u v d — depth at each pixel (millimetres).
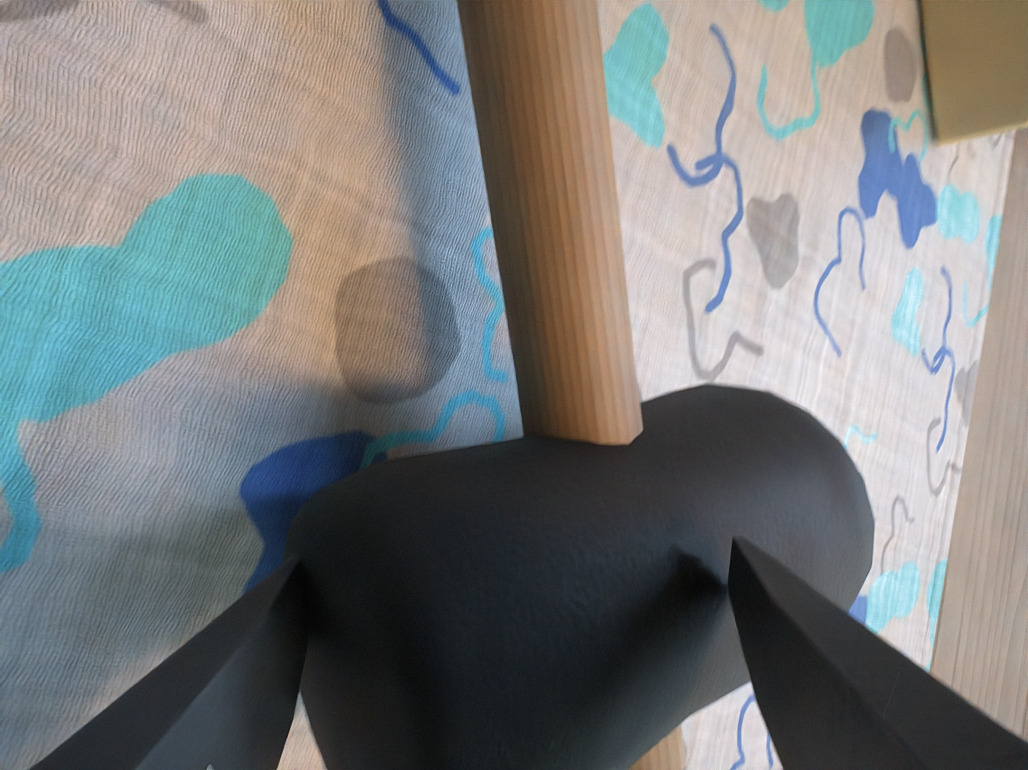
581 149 104
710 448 110
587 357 105
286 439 115
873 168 239
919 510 274
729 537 100
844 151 227
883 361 250
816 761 73
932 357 277
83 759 61
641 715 86
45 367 94
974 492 315
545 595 79
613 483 97
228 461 110
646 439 110
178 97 103
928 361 274
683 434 113
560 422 107
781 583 82
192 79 105
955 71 252
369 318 124
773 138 201
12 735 94
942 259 279
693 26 177
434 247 132
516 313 109
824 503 113
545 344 106
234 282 109
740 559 91
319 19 116
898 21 248
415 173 129
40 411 94
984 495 323
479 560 78
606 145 107
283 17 113
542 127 102
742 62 190
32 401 94
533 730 73
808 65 211
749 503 105
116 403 100
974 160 296
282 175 113
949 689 63
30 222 93
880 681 65
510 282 110
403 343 128
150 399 103
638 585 87
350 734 88
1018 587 357
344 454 122
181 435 105
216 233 107
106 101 98
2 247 91
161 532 104
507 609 76
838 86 223
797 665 75
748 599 88
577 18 103
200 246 106
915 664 67
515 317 110
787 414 124
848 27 226
